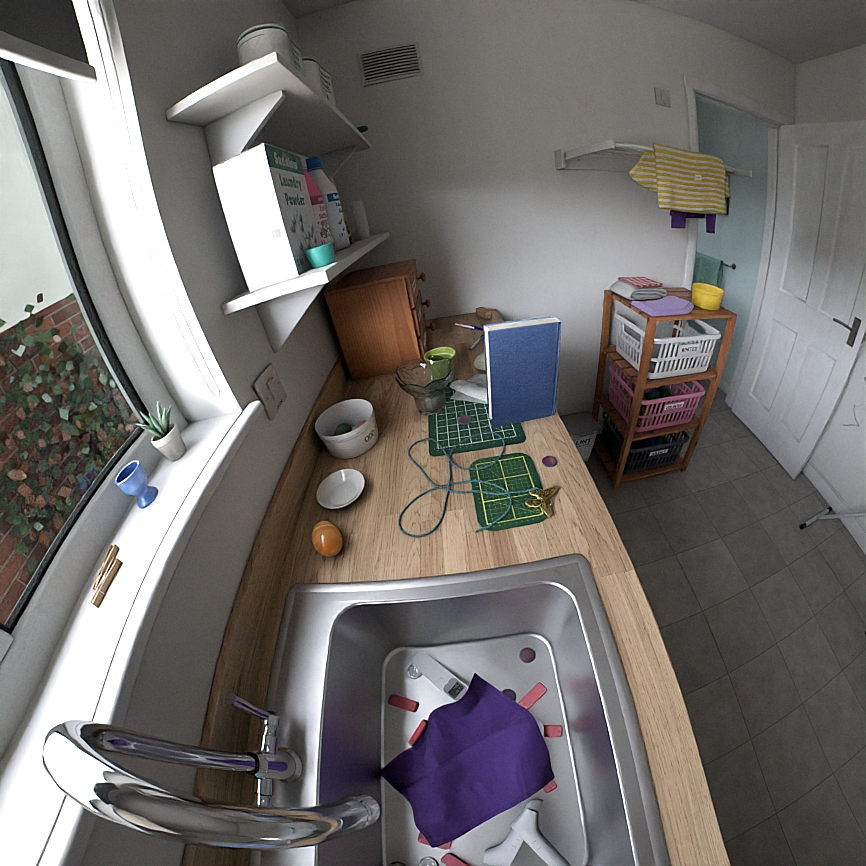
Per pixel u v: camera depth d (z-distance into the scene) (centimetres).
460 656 54.8
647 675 29.8
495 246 125.3
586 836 22.5
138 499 33.4
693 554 119.8
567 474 60.4
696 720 65.5
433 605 46.2
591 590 41.2
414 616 48.5
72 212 20.9
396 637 54.2
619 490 159.0
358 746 35.2
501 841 24.7
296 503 61.6
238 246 43.1
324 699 33.4
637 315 140.1
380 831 26.9
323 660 38.0
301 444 68.2
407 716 46.0
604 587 41.5
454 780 34.0
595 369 164.2
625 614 37.4
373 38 67.4
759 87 60.5
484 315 131.0
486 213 116.7
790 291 113.3
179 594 29.0
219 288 45.6
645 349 112.3
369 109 87.4
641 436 139.8
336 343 104.9
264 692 33.6
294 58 37.4
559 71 77.9
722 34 48.8
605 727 26.8
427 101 87.3
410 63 75.8
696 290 107.6
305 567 51.6
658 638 33.3
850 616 60.3
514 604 47.8
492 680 50.0
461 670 52.5
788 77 50.9
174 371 44.6
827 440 110.3
